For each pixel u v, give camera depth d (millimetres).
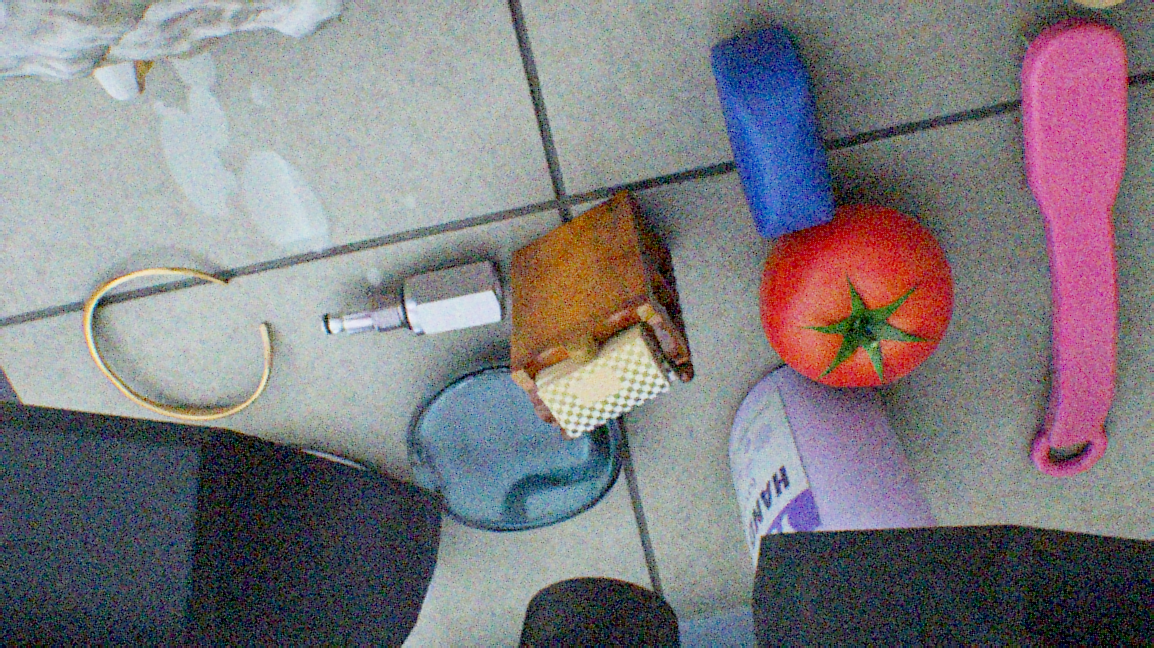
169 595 89
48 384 399
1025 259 387
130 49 234
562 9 336
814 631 132
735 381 409
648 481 432
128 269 376
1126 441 431
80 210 364
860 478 346
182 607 89
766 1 337
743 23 340
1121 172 344
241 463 96
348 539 123
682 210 372
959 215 377
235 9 234
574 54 343
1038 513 449
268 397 405
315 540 114
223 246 373
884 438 370
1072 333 370
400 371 402
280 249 374
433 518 157
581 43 342
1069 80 326
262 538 102
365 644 133
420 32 338
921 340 345
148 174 358
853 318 347
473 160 360
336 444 417
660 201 370
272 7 247
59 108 346
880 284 338
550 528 443
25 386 399
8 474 88
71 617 89
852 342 349
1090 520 452
